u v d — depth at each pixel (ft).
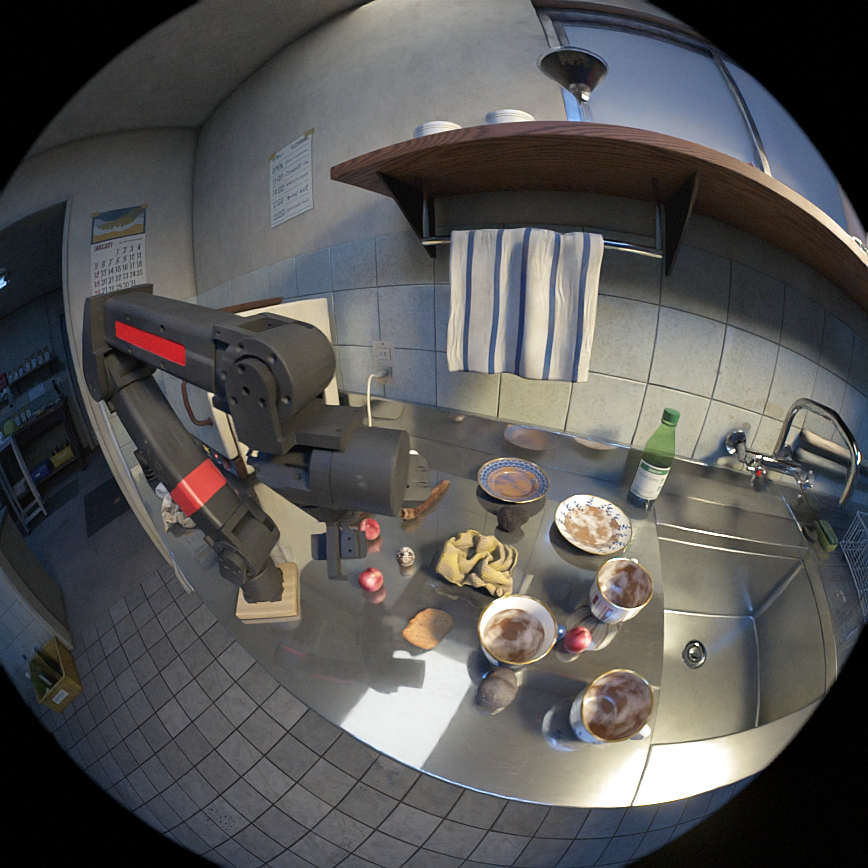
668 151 0.461
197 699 1.912
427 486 0.881
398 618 1.074
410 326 2.167
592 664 0.775
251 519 0.956
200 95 1.310
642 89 0.608
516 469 1.960
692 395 1.352
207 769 1.008
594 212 1.232
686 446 1.480
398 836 0.772
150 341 0.525
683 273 1.101
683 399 1.396
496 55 0.803
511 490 1.783
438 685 0.800
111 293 0.500
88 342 0.495
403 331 2.214
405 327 2.190
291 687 0.748
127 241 2.214
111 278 2.221
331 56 1.105
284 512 1.666
